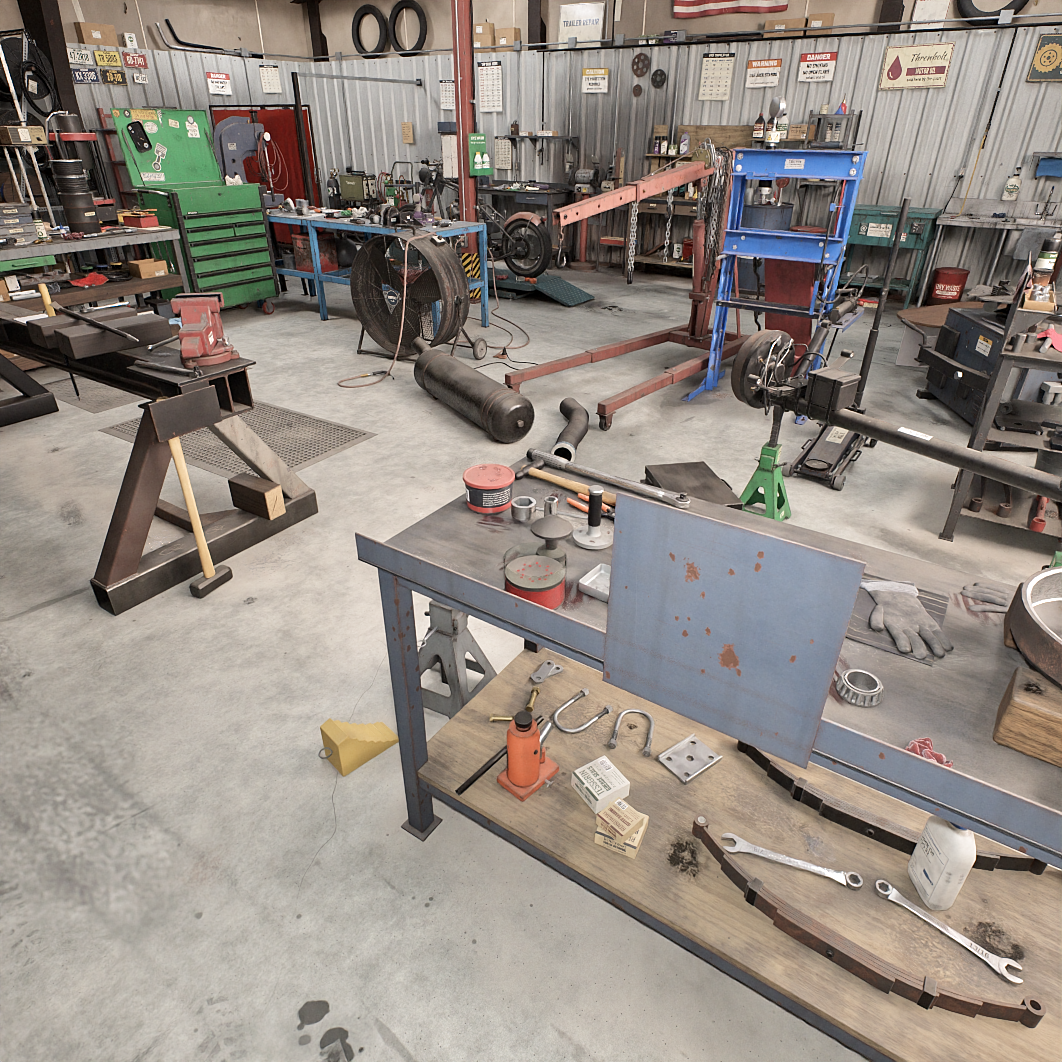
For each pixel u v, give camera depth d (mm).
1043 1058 1218
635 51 8089
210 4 9468
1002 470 2400
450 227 5847
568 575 1399
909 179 7159
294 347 5910
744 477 3775
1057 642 974
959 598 1339
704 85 7836
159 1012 1492
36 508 3429
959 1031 1254
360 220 5992
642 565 1041
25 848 1826
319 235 6523
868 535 3247
